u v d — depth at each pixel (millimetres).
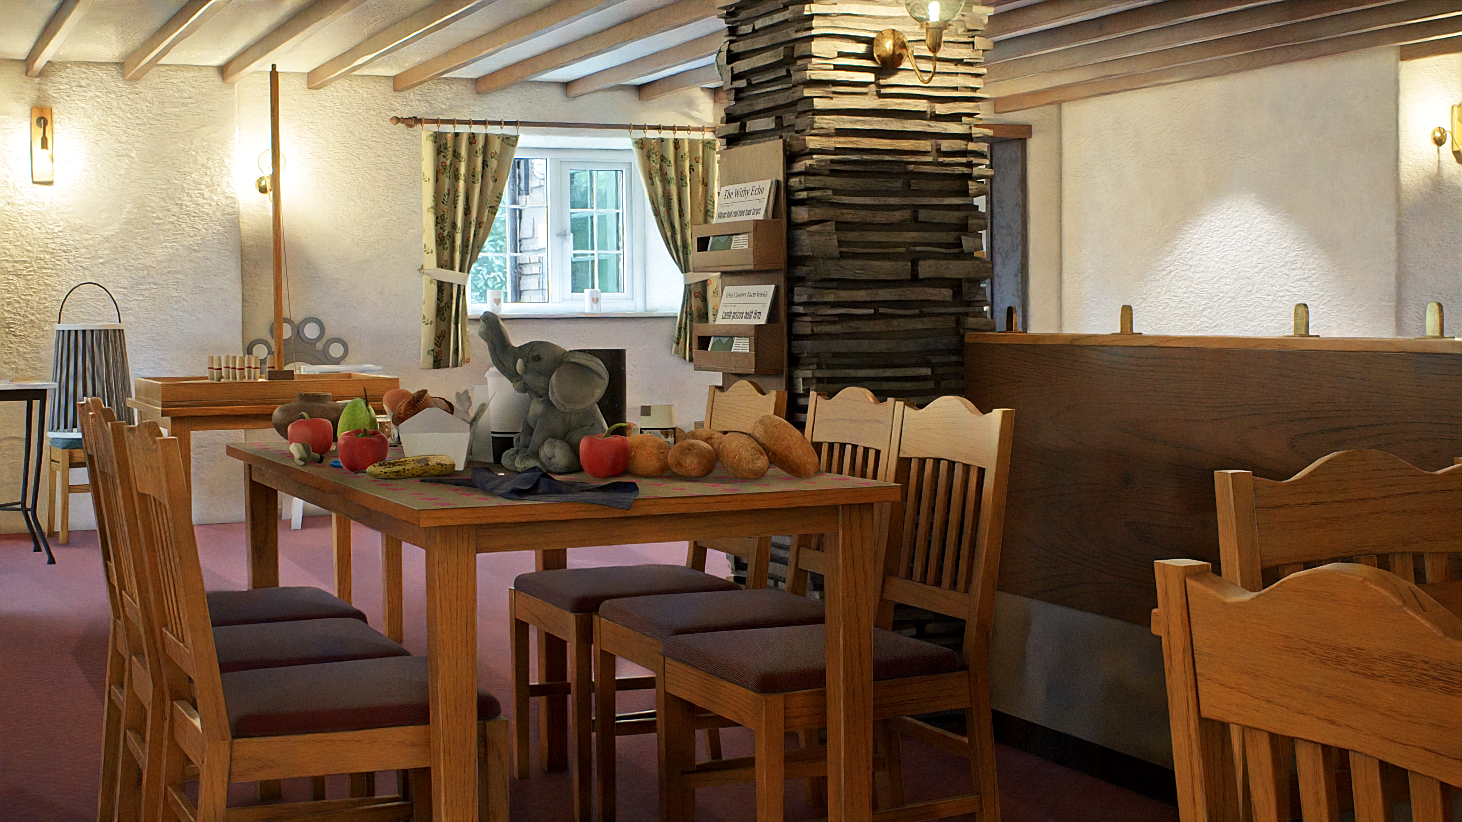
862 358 4617
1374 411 3402
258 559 4087
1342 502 2056
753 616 3615
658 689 3446
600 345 10525
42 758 4519
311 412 3814
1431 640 1085
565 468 3276
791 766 3524
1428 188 9169
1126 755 4139
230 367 6214
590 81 10040
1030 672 4436
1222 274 10292
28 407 8436
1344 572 1145
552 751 4369
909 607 4703
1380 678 1129
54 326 8904
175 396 5843
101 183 9316
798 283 4622
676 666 3378
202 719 2755
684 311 10603
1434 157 9176
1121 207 11101
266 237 9791
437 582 2769
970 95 4692
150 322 9433
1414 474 2101
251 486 4074
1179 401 3907
